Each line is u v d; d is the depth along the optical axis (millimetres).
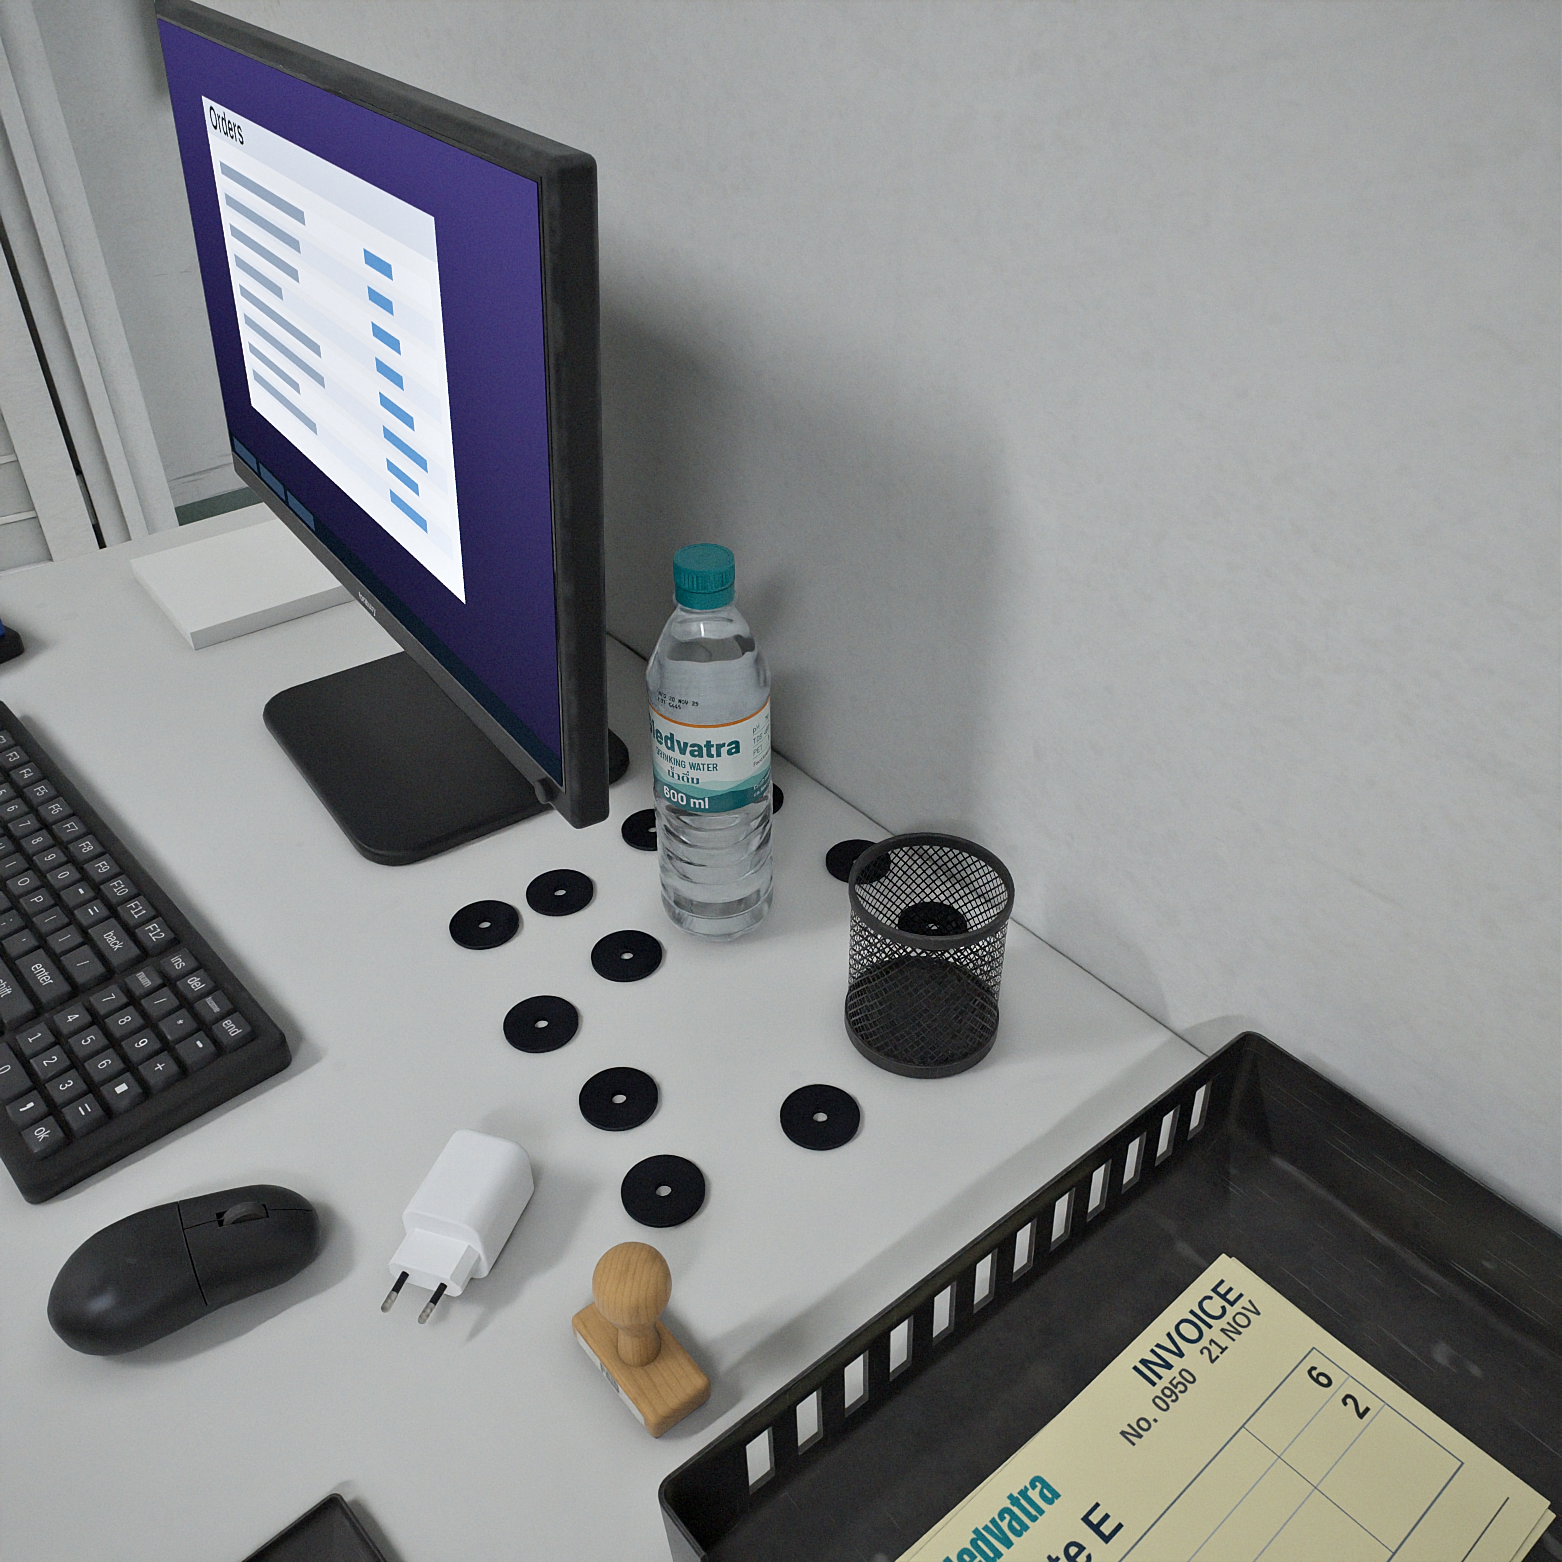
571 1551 533
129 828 892
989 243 646
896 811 880
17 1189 669
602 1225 650
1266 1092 664
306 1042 744
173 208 2477
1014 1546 528
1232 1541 529
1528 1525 533
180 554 1161
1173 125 550
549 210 546
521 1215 655
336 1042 743
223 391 1018
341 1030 750
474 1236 607
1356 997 646
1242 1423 566
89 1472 558
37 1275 631
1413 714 566
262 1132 695
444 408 687
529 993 772
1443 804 571
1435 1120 637
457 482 701
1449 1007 607
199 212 936
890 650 821
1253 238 542
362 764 926
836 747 905
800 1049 738
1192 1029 742
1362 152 497
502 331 609
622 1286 542
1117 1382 581
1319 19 491
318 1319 612
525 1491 551
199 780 933
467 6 913
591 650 659
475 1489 552
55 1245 643
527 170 550
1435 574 536
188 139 908
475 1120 701
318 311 798
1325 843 626
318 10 1078
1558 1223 606
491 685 744
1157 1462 553
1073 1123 697
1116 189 582
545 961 792
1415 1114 645
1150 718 680
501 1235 628
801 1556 527
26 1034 721
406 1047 740
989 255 649
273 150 782
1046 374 649
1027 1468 552
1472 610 530
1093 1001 765
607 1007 763
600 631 657
